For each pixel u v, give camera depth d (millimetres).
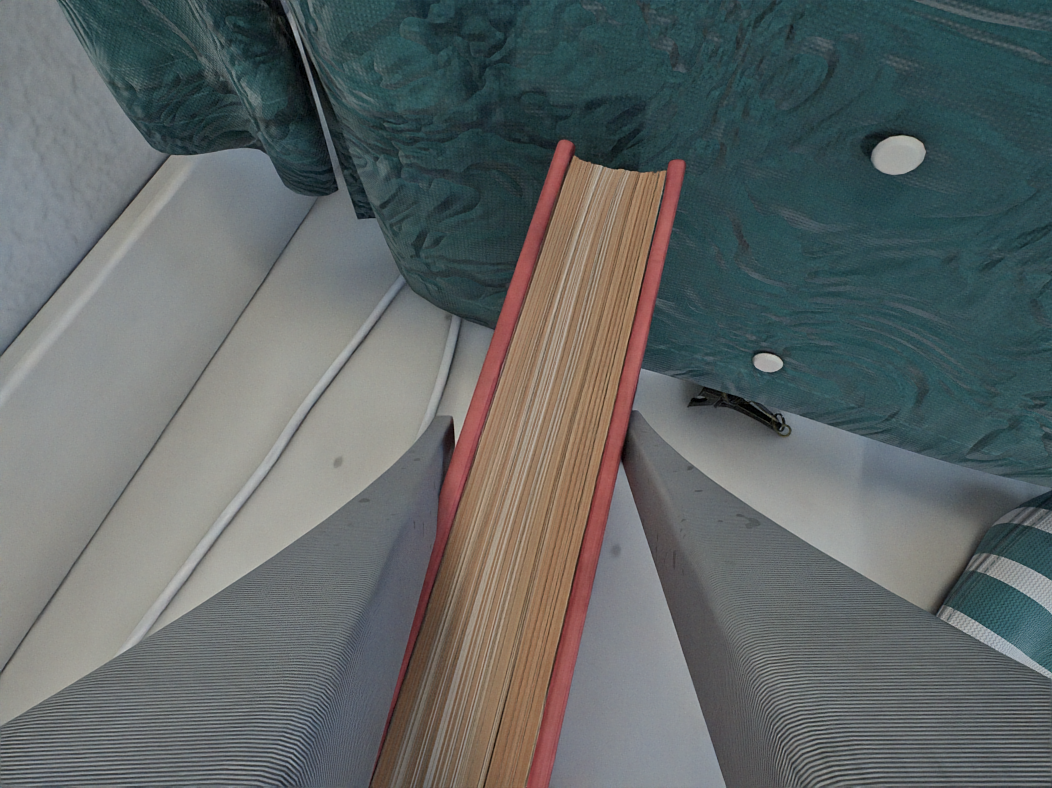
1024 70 118
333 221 419
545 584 106
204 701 52
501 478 115
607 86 162
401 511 87
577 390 124
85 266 290
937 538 312
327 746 52
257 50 174
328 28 157
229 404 357
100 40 191
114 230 300
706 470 331
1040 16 110
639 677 287
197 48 200
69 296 282
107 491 323
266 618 63
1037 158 131
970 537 312
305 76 191
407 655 99
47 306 280
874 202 160
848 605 63
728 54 145
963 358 193
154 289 317
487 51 155
